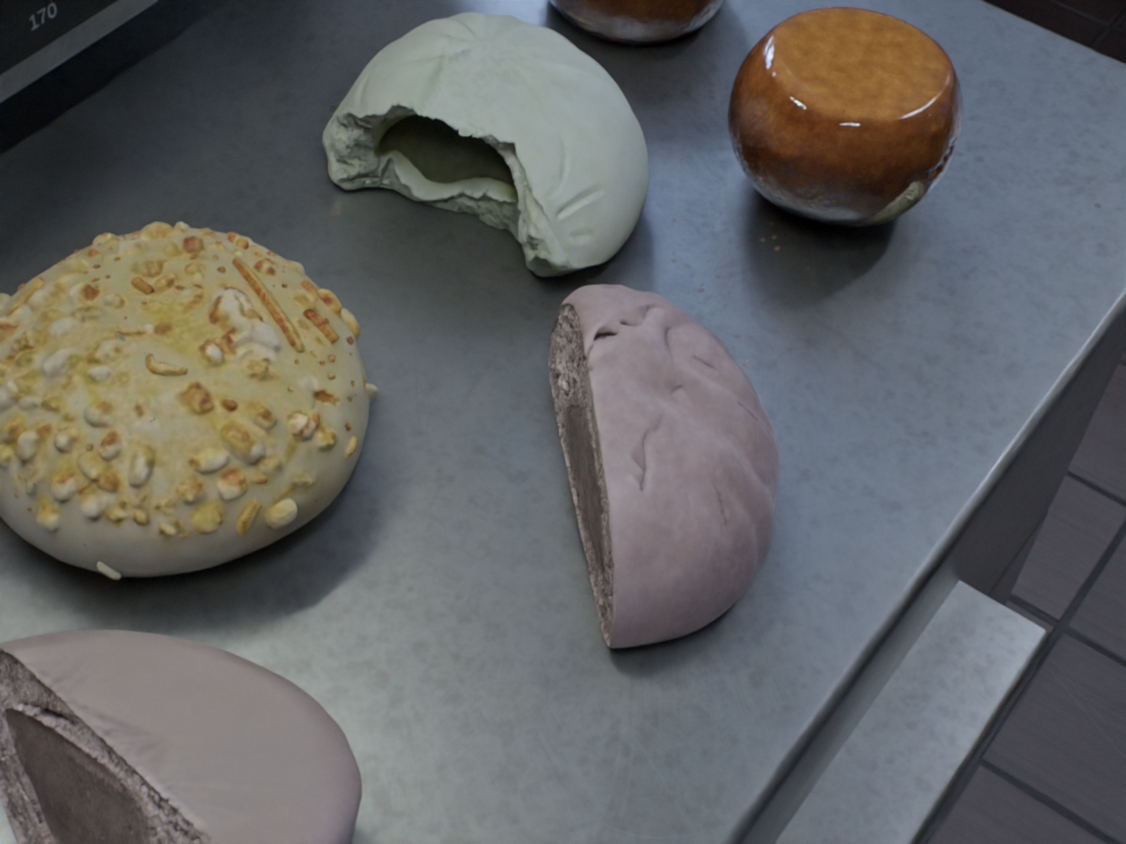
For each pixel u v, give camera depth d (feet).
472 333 1.618
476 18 1.660
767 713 1.380
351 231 1.692
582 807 1.317
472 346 1.608
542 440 1.542
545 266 1.636
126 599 1.407
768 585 1.459
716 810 1.323
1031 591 4.960
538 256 1.613
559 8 1.892
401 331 1.613
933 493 1.534
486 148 1.694
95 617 1.394
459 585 1.437
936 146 1.643
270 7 1.903
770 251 1.715
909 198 1.664
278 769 1.142
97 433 1.321
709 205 1.752
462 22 1.662
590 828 1.306
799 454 1.552
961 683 1.839
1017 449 1.578
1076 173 1.819
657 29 1.866
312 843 1.092
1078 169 1.823
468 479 1.508
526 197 1.595
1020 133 1.854
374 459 1.515
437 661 1.389
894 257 1.722
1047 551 5.055
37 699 1.198
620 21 1.854
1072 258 1.737
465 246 1.690
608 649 1.407
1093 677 4.790
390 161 1.710
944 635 1.876
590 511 1.429
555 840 1.298
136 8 1.735
